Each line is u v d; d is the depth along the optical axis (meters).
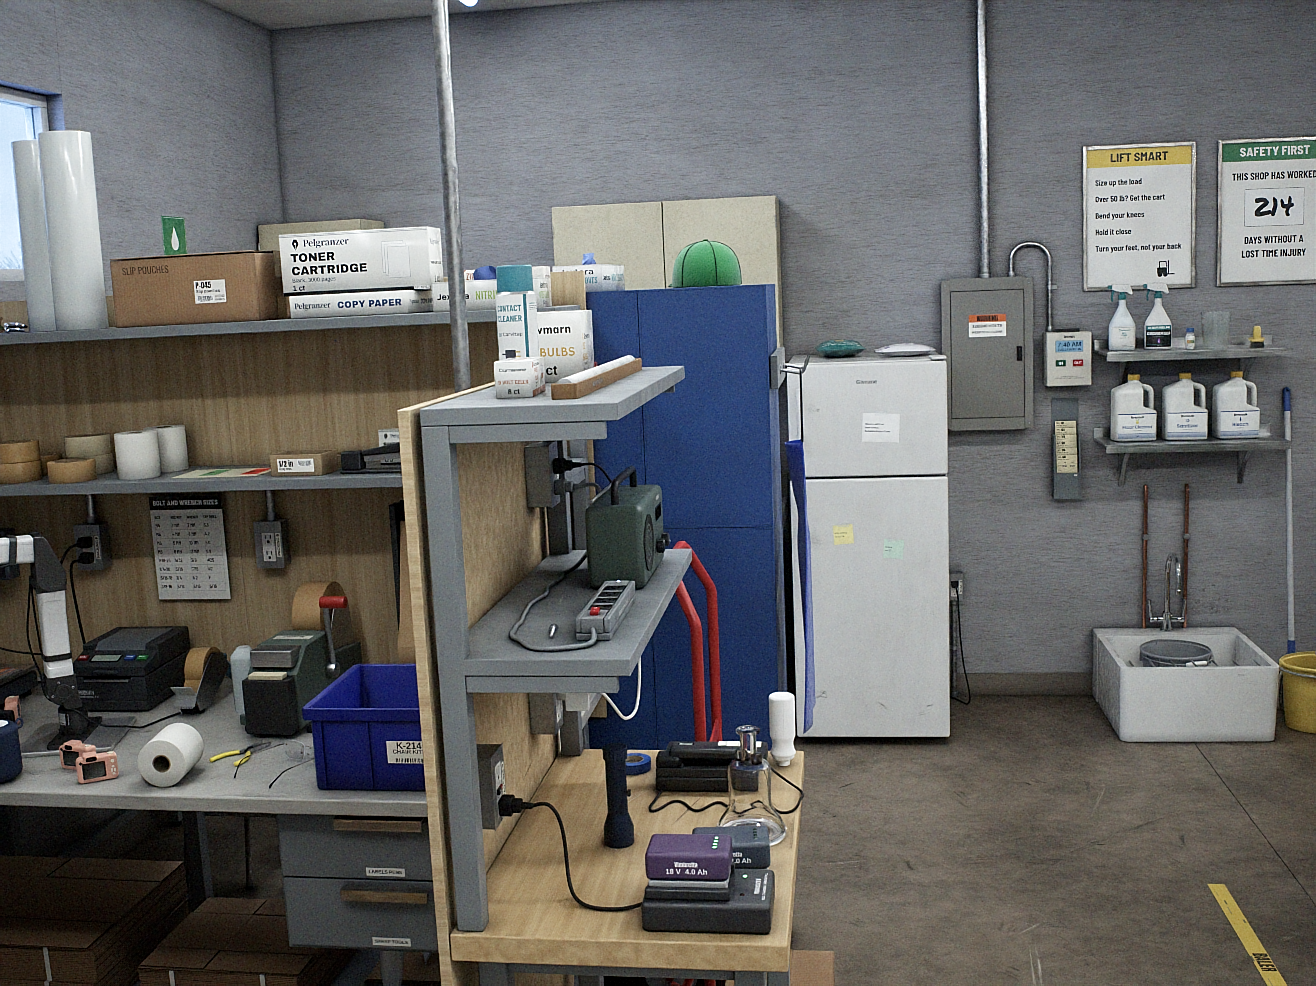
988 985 3.395
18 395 3.380
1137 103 5.303
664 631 3.239
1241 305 5.365
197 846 3.635
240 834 4.600
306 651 2.972
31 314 3.182
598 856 2.189
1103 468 5.549
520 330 2.117
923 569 5.057
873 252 5.551
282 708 2.893
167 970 3.068
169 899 3.397
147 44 4.732
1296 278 5.311
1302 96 5.204
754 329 3.093
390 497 3.273
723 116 5.554
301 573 3.339
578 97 5.630
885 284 5.564
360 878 2.614
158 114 4.807
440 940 1.943
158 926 3.333
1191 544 5.543
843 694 5.179
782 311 5.645
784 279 5.623
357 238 2.969
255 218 5.612
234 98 5.427
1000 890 3.925
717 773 2.438
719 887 1.922
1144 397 5.479
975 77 5.381
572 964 1.918
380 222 5.793
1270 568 5.510
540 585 2.333
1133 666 5.110
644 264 5.389
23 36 3.990
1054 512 5.607
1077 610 5.657
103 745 2.882
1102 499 5.569
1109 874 3.988
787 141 5.532
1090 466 5.555
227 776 2.691
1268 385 5.397
